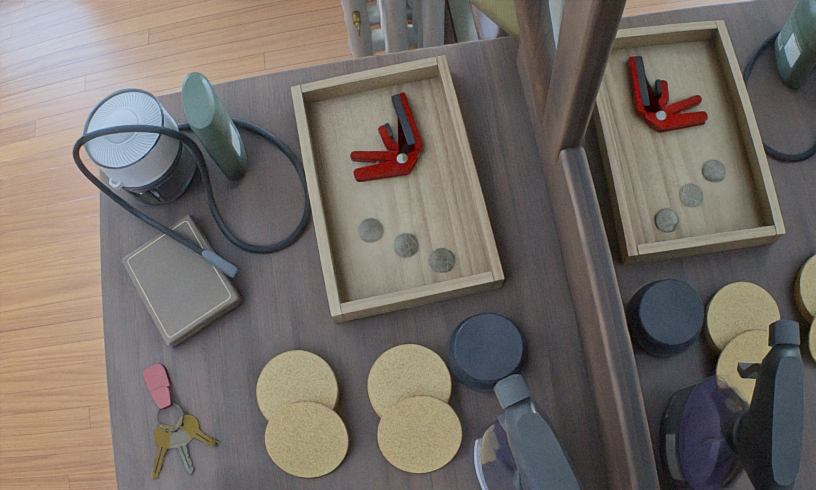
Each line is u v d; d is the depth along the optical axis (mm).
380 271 680
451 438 630
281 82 751
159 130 606
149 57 1758
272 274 692
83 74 1754
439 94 730
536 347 665
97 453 1481
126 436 651
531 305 676
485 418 648
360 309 645
